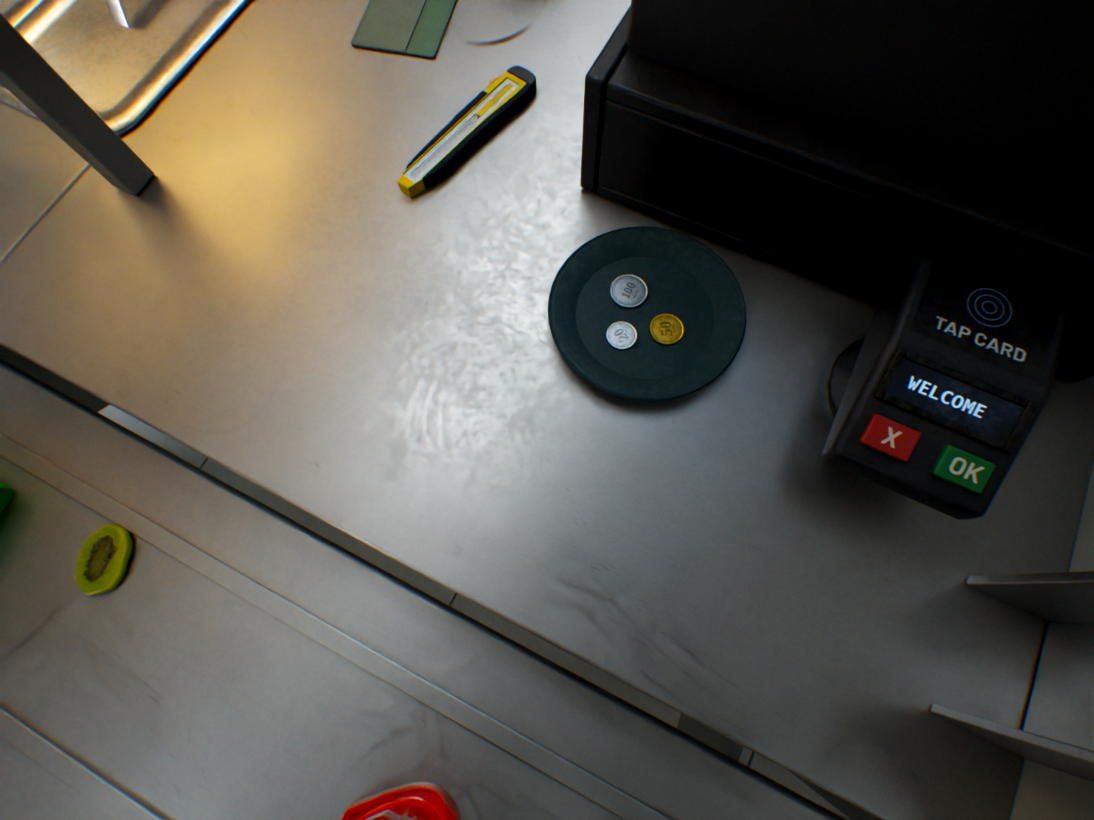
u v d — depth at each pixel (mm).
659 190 405
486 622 1193
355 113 477
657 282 415
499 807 365
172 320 420
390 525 369
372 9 510
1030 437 376
